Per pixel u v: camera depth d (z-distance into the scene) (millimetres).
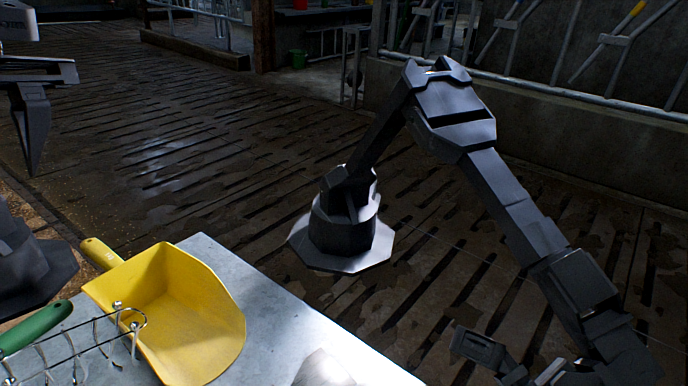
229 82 4382
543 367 1502
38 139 397
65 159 2657
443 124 454
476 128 438
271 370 539
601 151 2741
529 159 3071
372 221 735
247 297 649
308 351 568
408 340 1574
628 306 1811
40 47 5171
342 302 1725
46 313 510
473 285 1877
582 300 324
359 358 564
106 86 4009
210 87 4189
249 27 4820
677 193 2567
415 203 2456
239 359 550
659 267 2067
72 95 3725
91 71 4418
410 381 538
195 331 581
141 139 3003
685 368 1548
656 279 1985
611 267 2055
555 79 2793
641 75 4428
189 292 618
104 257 606
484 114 471
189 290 617
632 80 4494
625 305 1815
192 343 564
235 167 2702
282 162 2834
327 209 716
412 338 1584
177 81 4324
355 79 3692
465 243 2154
